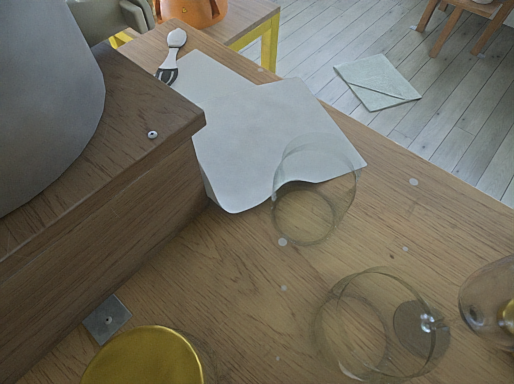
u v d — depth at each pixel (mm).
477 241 372
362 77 1702
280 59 1801
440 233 377
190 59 542
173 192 310
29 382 295
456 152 1451
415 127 1531
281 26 1972
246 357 307
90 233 250
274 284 344
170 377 197
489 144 1477
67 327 307
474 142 1483
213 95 495
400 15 2043
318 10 2069
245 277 348
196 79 515
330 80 1708
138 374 198
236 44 754
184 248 365
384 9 2079
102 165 238
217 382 244
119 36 791
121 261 311
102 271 296
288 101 489
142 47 564
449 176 420
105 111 268
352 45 1873
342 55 1822
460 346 313
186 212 357
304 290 341
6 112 177
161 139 252
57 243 228
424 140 1488
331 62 1788
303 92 504
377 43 1884
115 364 201
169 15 714
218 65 534
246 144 444
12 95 176
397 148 445
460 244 370
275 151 440
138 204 277
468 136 1502
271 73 528
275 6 794
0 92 170
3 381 278
